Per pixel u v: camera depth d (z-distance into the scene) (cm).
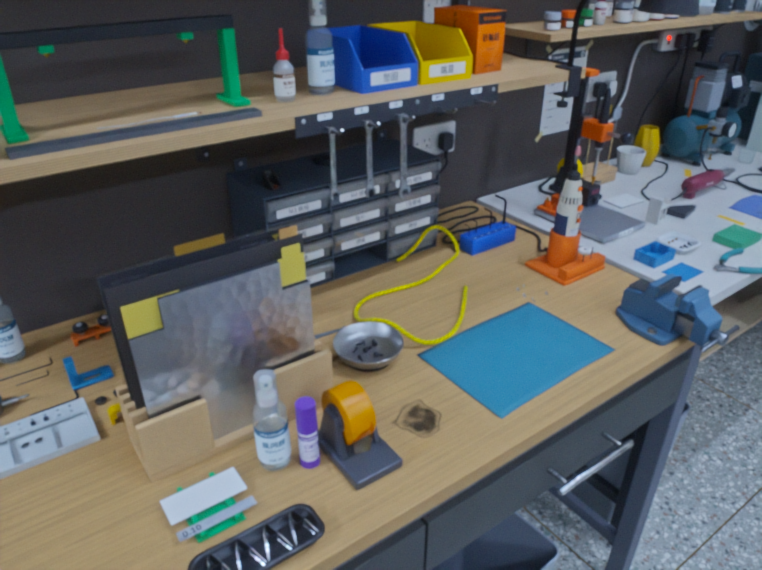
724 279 116.2
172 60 96.7
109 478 72.8
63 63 87.8
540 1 138.1
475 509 81.5
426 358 93.7
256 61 105.0
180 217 108.5
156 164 102.1
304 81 99.2
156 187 103.7
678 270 118.7
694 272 118.0
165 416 69.8
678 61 172.1
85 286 103.3
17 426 78.7
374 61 103.3
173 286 67.7
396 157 117.8
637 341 98.2
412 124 130.9
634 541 132.3
